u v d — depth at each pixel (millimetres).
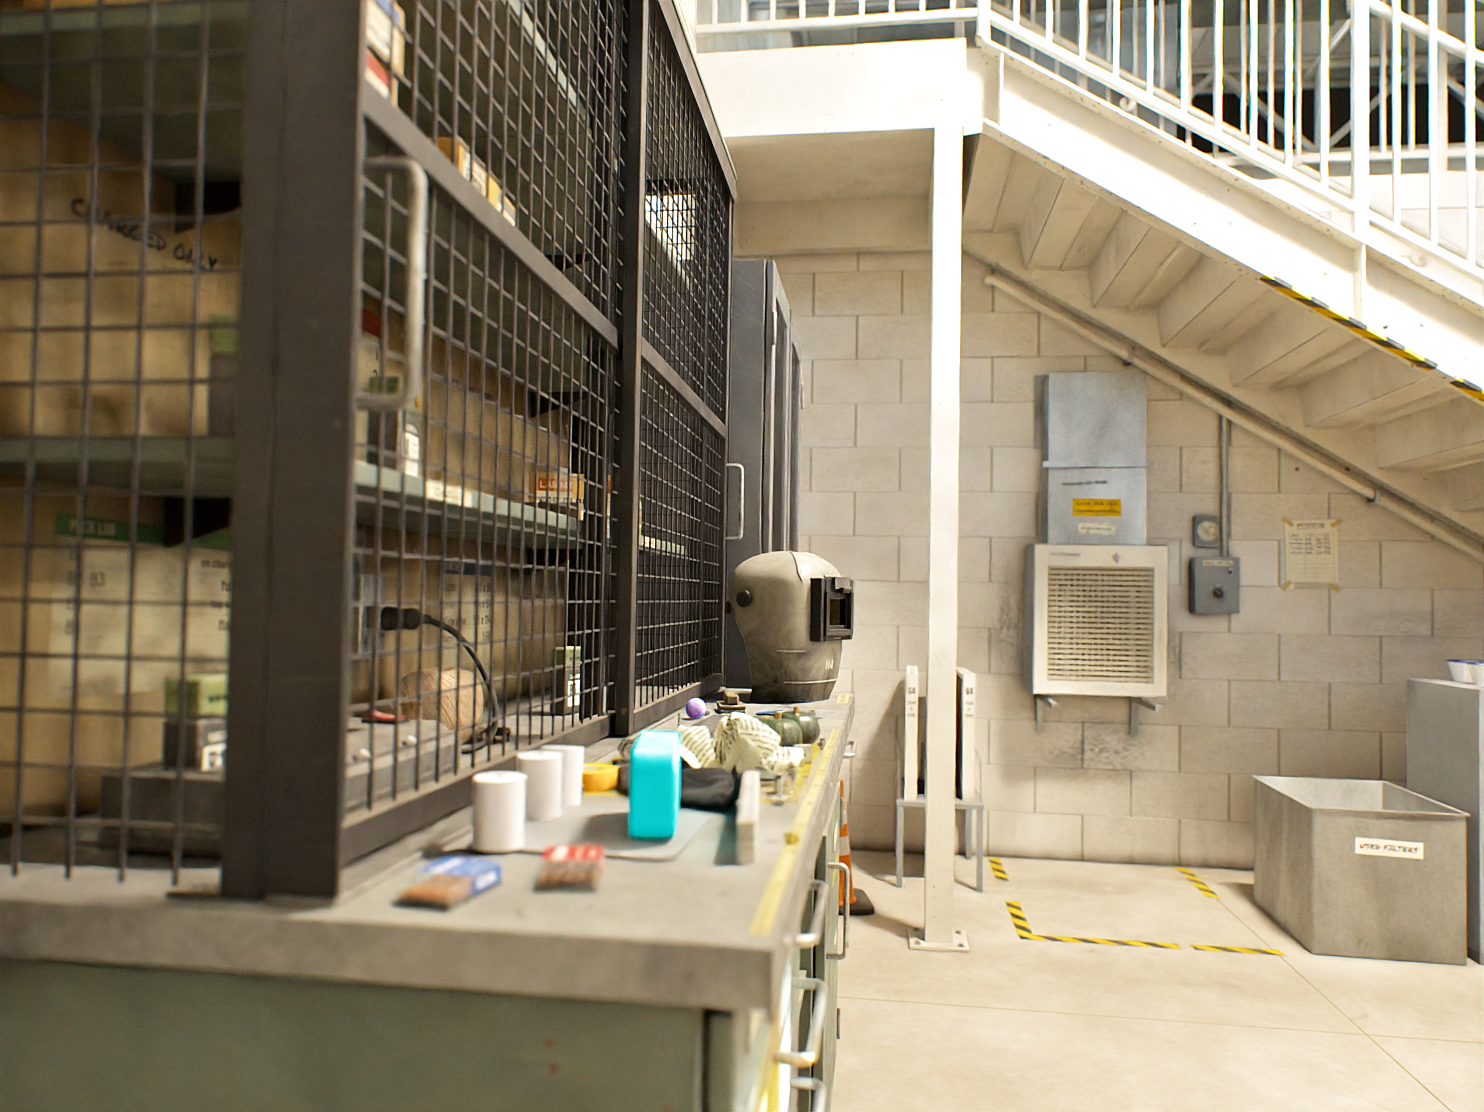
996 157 3675
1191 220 3295
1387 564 4235
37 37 769
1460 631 4189
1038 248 4118
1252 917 3622
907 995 2854
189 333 1069
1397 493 4217
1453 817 3185
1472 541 4195
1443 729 3394
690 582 2309
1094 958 3177
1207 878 4127
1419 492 4154
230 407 838
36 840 842
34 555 878
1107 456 4219
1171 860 4316
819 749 1417
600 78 1522
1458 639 4189
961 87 3345
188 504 714
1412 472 4158
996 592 4450
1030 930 3433
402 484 845
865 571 4532
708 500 2137
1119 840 4347
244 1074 682
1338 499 4269
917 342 4533
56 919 682
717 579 2294
